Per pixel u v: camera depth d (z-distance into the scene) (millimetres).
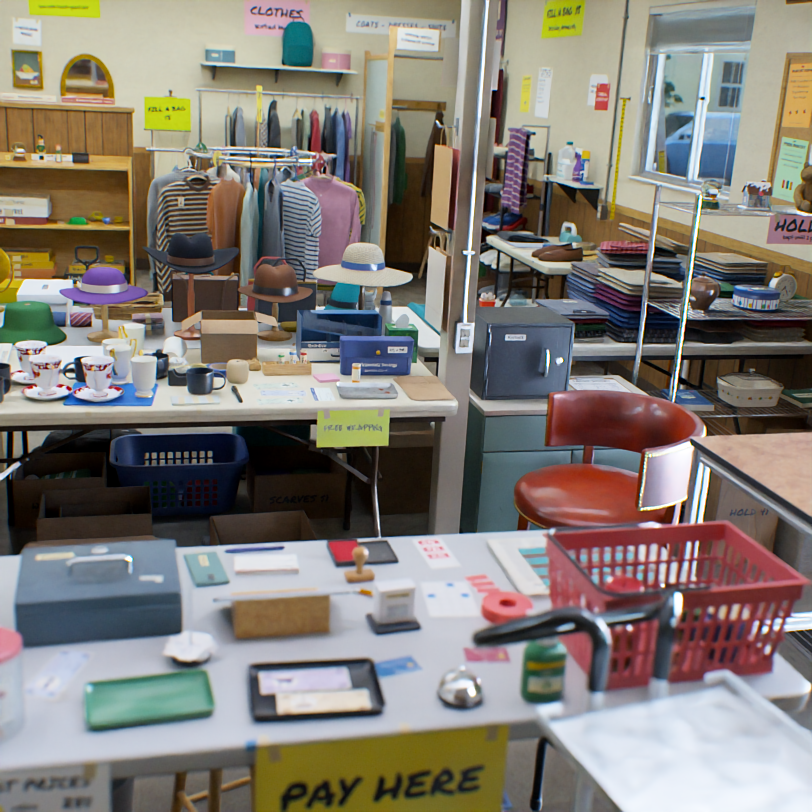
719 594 1892
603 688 1558
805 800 1379
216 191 5809
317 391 3607
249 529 3852
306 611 2037
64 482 4166
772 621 1951
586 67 7224
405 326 4031
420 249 10050
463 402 3908
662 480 3256
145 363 3374
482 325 4002
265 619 2021
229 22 9059
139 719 1729
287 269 4182
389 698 1852
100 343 4060
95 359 3394
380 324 3988
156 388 3523
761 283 5038
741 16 5395
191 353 3993
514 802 2749
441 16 9452
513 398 4061
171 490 4422
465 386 3891
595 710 1568
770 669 2002
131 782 2281
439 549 2446
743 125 5348
